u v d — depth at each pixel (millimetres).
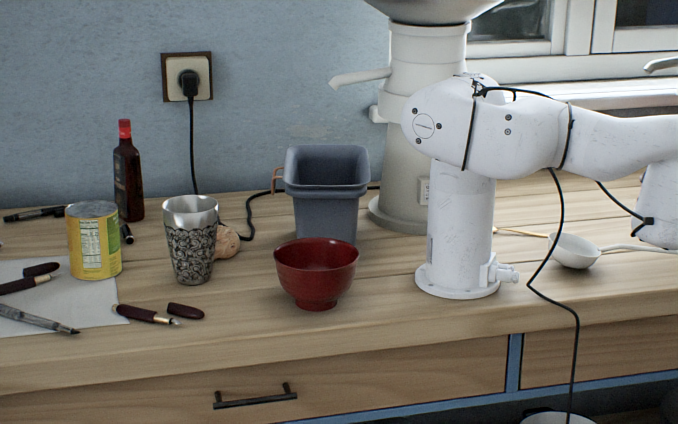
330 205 1418
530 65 1983
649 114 1981
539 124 1174
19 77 1634
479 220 1333
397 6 1449
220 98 1737
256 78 1741
